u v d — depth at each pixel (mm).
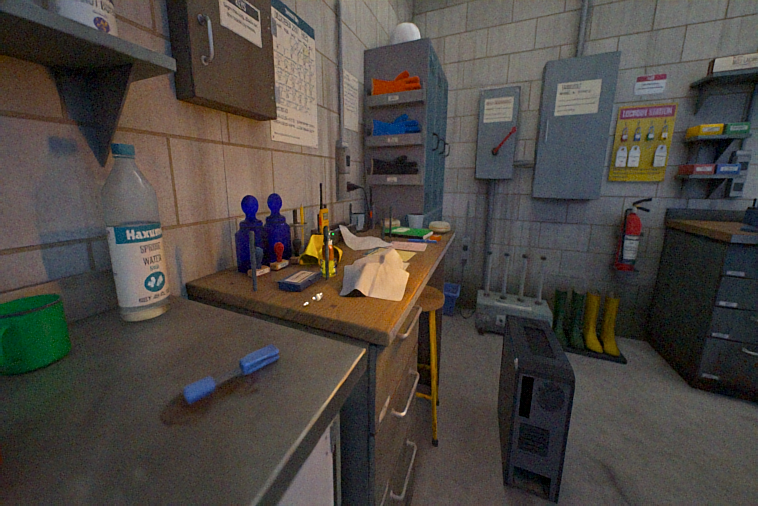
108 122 594
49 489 276
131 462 303
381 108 1840
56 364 462
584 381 1957
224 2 796
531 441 1197
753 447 1477
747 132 1882
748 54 1824
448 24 2679
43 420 355
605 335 2326
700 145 2023
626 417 1661
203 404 380
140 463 302
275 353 468
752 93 1953
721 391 1838
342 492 700
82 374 438
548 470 1197
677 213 2206
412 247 1260
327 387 413
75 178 596
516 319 1539
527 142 2566
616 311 2271
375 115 1865
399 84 1699
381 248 1239
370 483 659
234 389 408
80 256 612
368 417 630
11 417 359
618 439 1520
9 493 273
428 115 1781
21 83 519
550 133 2347
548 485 1273
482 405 1745
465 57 2664
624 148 2269
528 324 1488
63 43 453
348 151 1606
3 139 505
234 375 425
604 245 2450
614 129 2299
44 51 481
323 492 496
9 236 519
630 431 1569
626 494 1254
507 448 1251
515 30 2469
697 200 2163
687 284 1980
